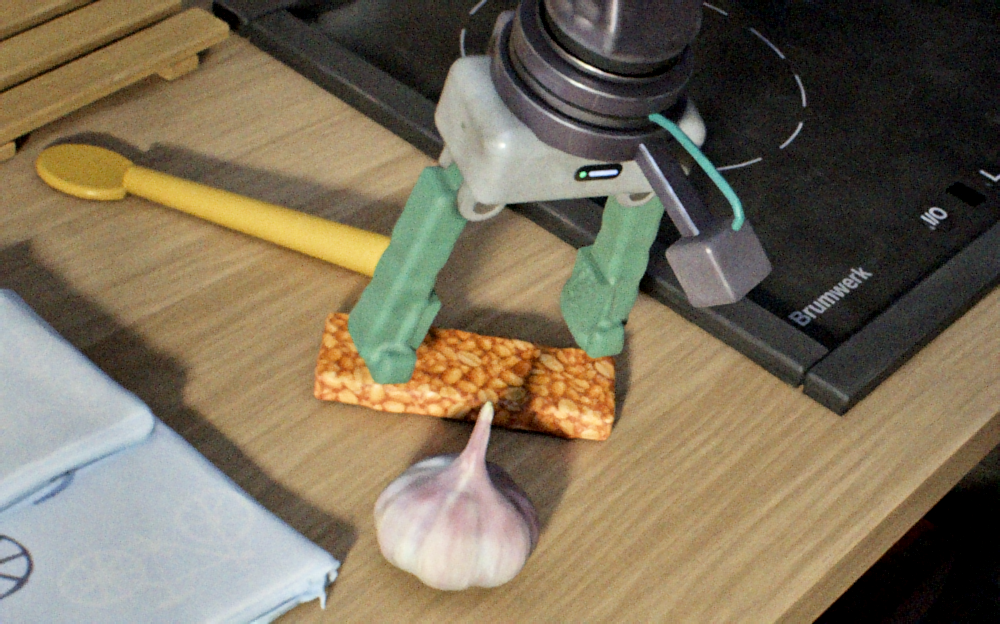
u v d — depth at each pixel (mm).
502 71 687
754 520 804
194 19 946
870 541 827
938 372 911
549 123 682
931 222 996
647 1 664
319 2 1008
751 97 1047
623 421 830
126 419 733
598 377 824
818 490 828
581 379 821
